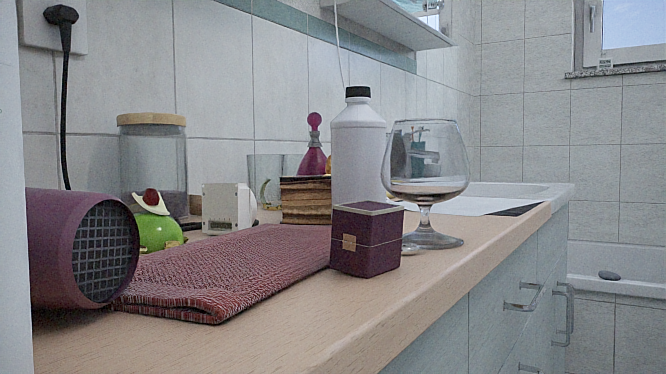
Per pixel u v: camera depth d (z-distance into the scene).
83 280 0.270
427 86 1.843
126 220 0.307
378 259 0.375
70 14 0.616
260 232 0.531
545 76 2.245
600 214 2.163
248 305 0.293
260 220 0.706
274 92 1.041
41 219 0.260
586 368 1.563
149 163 0.770
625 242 2.118
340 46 1.275
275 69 1.042
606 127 2.132
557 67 2.217
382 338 0.287
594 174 2.166
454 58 2.124
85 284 0.271
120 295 0.299
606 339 1.530
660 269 2.002
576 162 2.200
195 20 0.846
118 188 0.724
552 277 1.201
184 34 0.825
